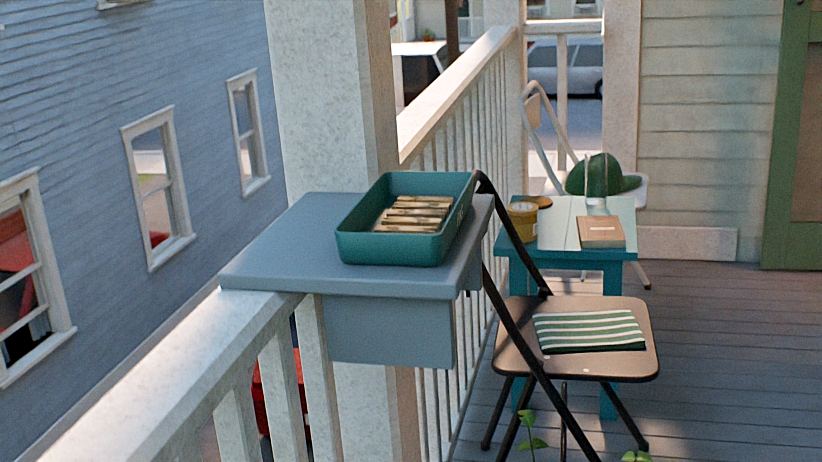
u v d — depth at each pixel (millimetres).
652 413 2203
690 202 3058
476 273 1048
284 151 1121
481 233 951
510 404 2294
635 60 2901
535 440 1525
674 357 2469
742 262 3084
